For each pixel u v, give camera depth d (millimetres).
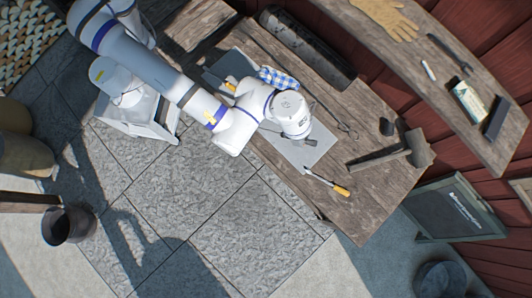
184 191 2001
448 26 733
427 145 1181
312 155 1229
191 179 2017
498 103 679
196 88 817
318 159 1226
